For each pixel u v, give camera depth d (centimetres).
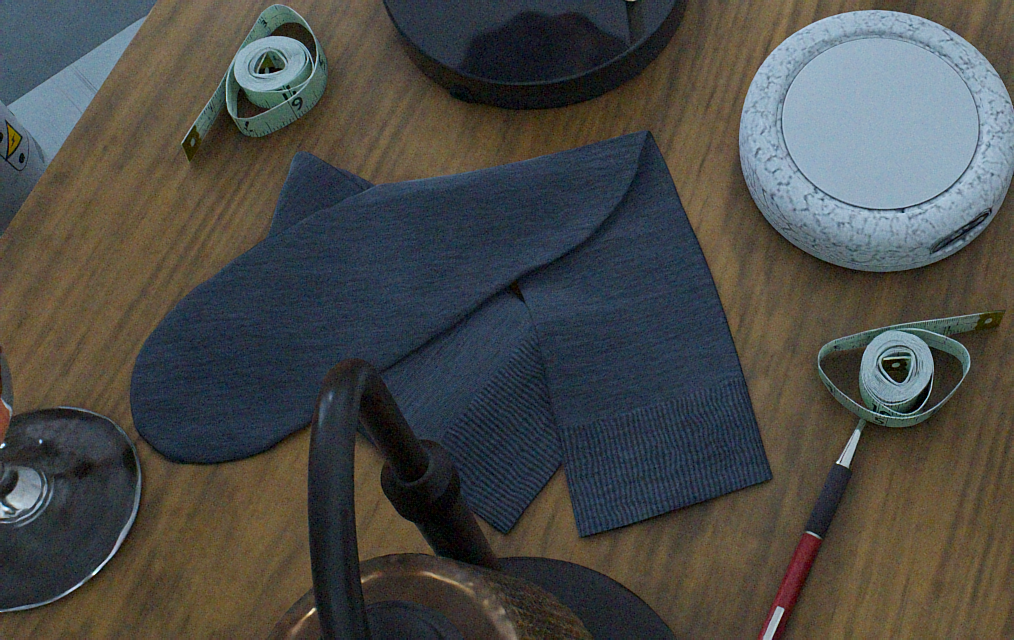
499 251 66.2
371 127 70.1
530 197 67.5
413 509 42.8
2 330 64.0
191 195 67.8
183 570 59.2
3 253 65.9
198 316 63.9
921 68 70.2
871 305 66.7
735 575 60.2
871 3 75.3
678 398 63.7
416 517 43.6
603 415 63.0
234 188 68.1
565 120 70.8
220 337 63.4
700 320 65.6
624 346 64.7
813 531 60.4
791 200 66.0
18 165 106.4
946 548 61.2
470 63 69.3
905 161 67.5
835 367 65.0
